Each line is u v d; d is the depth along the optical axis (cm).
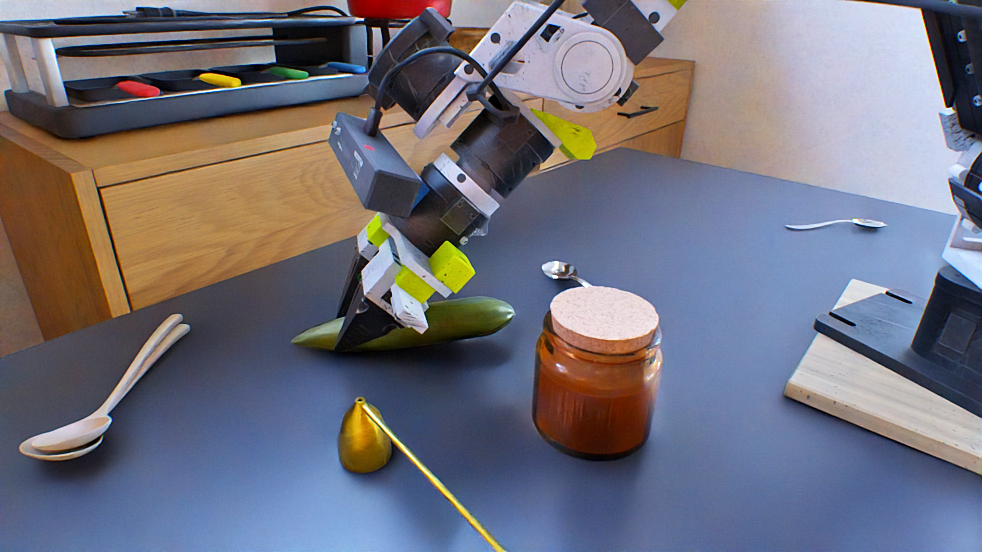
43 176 59.5
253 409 39.2
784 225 73.9
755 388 42.5
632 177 92.3
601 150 135.4
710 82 176.9
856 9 147.4
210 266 66.6
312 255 62.5
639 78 141.1
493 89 36.7
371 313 39.1
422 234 40.7
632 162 100.8
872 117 152.9
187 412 38.8
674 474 34.6
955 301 39.4
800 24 156.6
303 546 29.5
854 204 82.5
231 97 75.3
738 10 165.4
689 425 38.7
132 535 29.7
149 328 48.3
